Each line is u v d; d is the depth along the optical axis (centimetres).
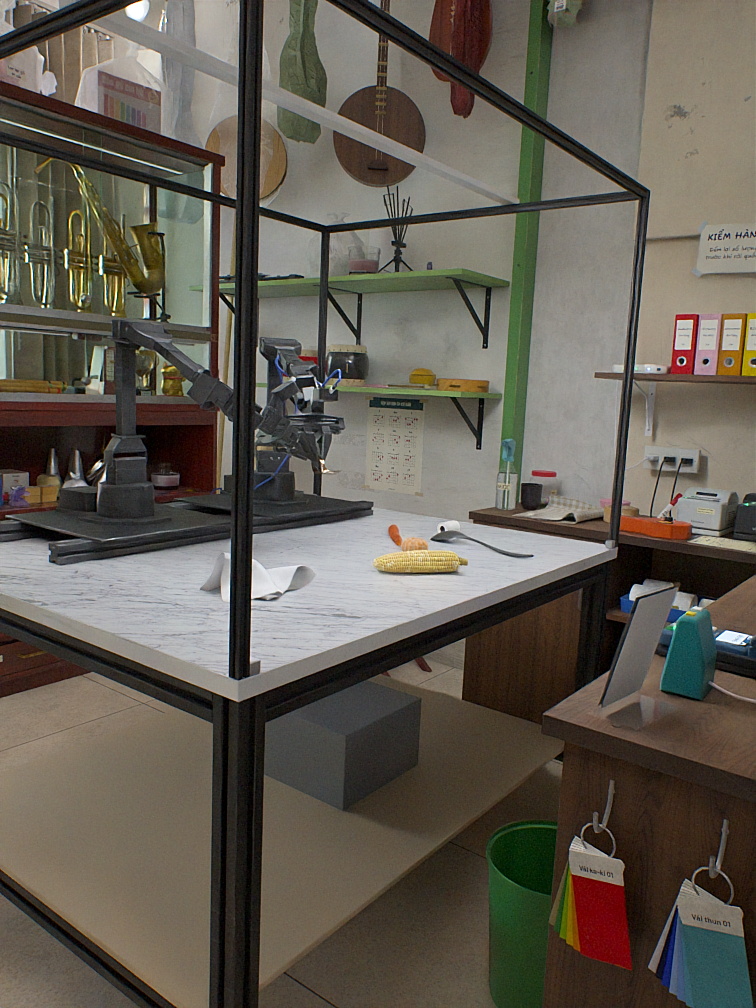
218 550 175.2
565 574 177.0
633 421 273.7
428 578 158.0
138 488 178.6
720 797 86.9
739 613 148.1
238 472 96.3
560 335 287.2
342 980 152.8
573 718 96.1
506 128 292.8
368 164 307.8
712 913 84.9
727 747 90.0
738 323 224.7
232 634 99.1
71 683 293.8
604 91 269.4
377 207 331.9
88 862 147.4
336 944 162.6
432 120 311.8
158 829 159.2
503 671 258.4
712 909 84.9
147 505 181.0
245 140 89.8
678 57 250.7
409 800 175.0
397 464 337.6
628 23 262.5
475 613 148.1
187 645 111.5
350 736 168.0
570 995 100.8
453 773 188.3
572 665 243.1
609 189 271.5
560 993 101.6
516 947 140.7
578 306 282.1
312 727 172.4
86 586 140.3
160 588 141.2
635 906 94.2
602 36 268.2
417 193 319.1
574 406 286.5
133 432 181.8
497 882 142.9
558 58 278.2
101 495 178.3
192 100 395.2
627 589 253.3
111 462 177.3
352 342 346.7
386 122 305.1
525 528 248.9
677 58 250.9
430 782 183.4
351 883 144.7
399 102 303.9
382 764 179.2
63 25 109.3
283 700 108.8
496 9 290.9
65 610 125.4
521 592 160.3
